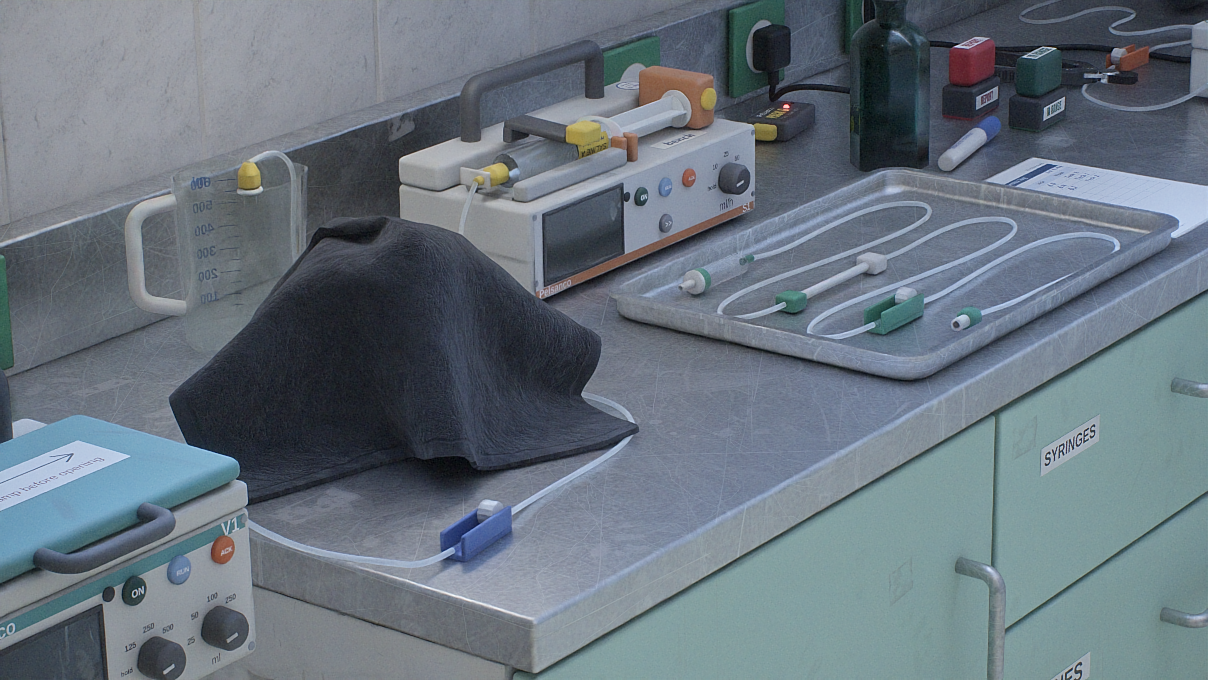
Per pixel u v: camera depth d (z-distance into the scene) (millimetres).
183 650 1538
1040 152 2669
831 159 2659
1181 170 2608
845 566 2033
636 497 1925
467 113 2349
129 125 2255
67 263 2182
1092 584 2347
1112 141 2699
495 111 2549
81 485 1541
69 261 2184
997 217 2476
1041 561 2268
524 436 2008
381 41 2467
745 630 1945
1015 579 2239
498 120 2555
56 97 2190
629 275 2286
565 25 2662
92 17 2204
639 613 1836
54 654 1487
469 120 2351
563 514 1901
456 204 2296
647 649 1857
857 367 2134
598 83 2473
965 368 2143
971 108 2766
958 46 2766
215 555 1565
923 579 2125
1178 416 2416
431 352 1947
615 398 2097
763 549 1946
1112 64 2938
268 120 2376
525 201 2275
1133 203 2512
